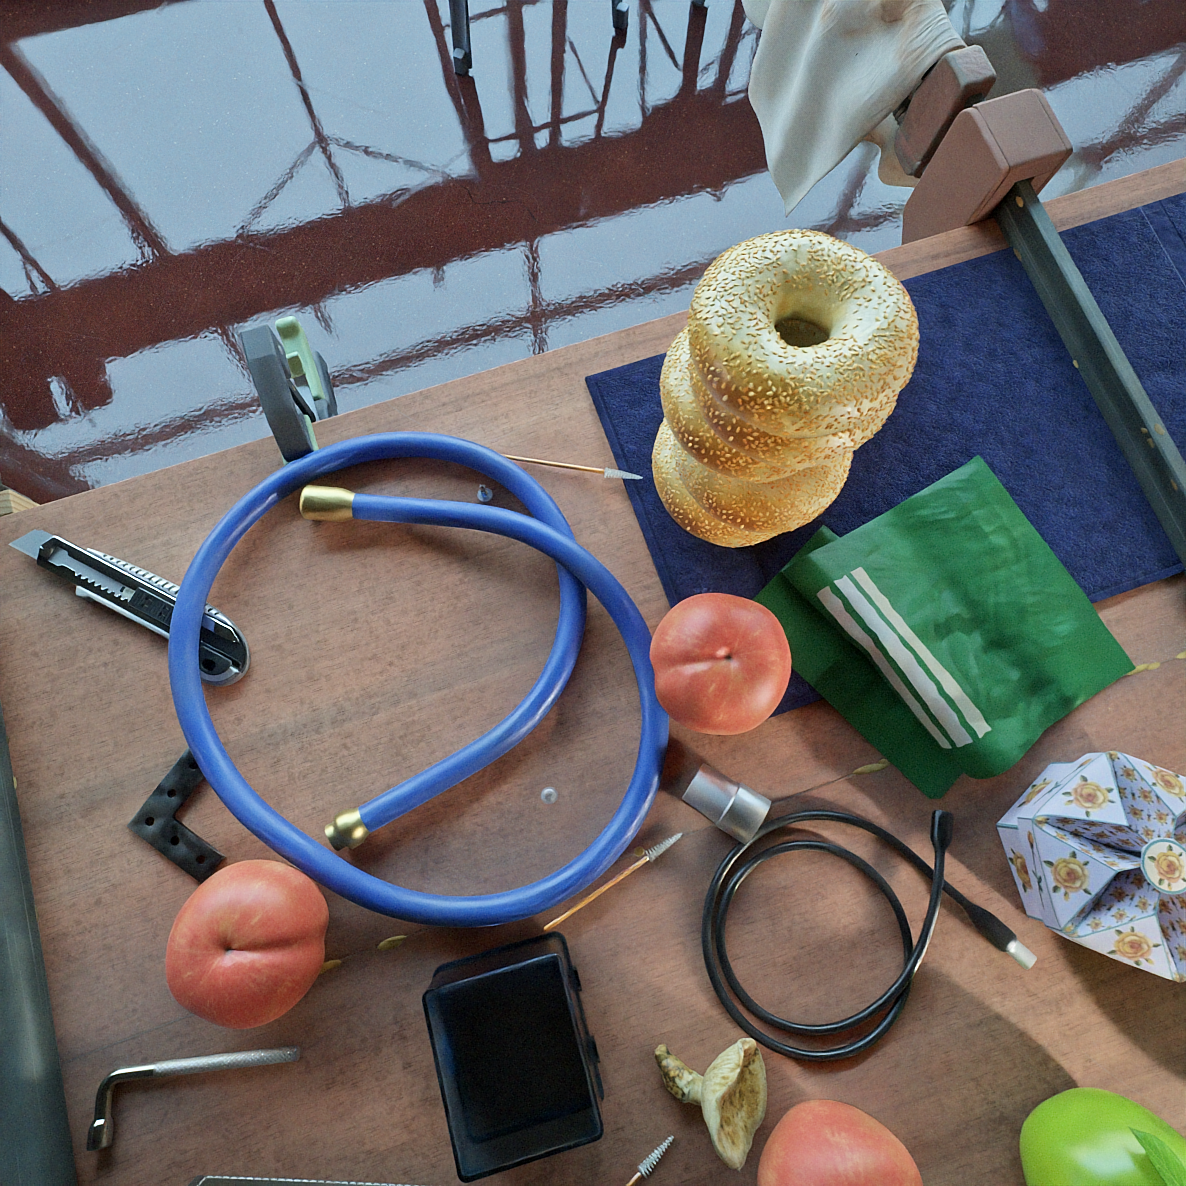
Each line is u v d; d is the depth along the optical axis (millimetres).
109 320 1767
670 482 520
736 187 1867
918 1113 471
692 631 459
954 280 596
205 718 496
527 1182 460
